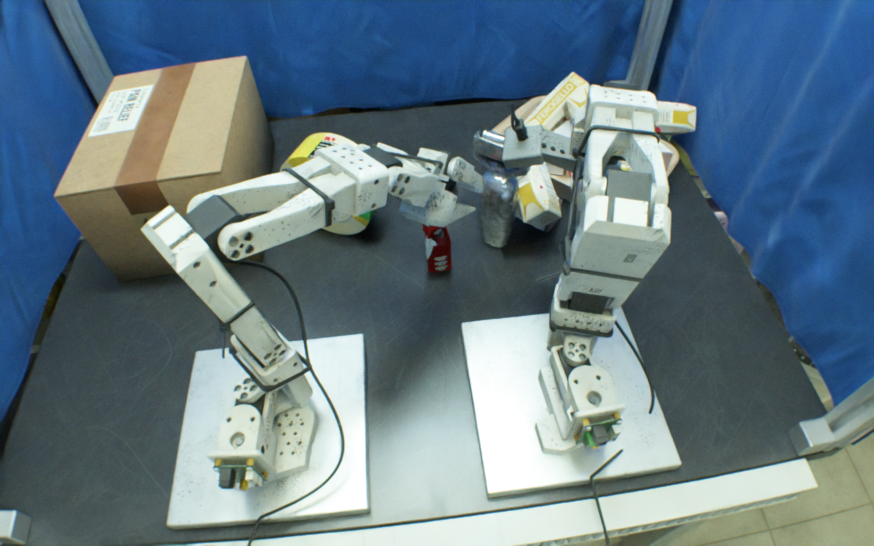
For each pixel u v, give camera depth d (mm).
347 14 718
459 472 473
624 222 302
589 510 452
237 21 705
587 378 434
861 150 434
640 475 468
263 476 411
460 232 663
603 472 456
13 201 545
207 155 533
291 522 445
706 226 666
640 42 780
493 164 562
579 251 335
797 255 545
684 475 466
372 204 384
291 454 454
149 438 492
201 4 671
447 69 810
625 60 835
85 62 672
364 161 374
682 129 696
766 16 539
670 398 516
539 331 551
